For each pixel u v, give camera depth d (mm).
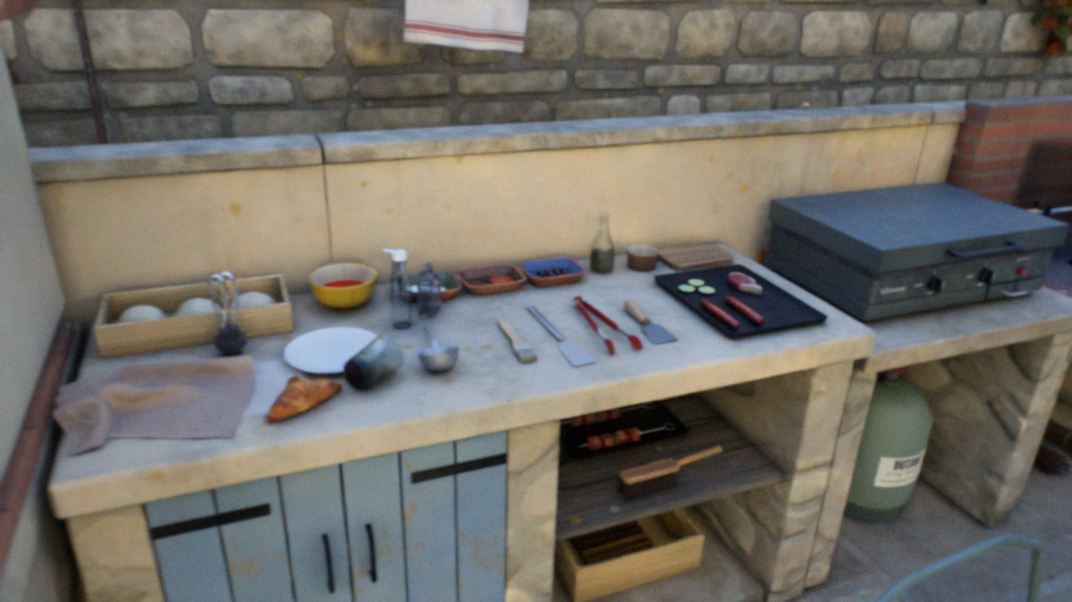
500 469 1605
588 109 3463
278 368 1570
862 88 4014
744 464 2049
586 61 3386
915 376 2708
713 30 3546
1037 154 2606
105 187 1658
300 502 1453
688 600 2130
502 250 2083
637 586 2171
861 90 4010
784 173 2345
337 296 1764
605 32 3350
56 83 2672
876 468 2421
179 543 1391
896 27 3930
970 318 2090
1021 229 2089
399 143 1847
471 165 1953
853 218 2131
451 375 1567
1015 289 2181
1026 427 2354
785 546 2094
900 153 2492
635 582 2163
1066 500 2662
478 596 1728
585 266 2131
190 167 1692
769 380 2033
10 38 2571
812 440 1958
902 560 2370
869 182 2492
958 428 2569
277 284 1833
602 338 1708
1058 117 2576
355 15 2942
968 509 2574
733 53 3650
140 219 1709
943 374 2596
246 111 2938
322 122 3055
